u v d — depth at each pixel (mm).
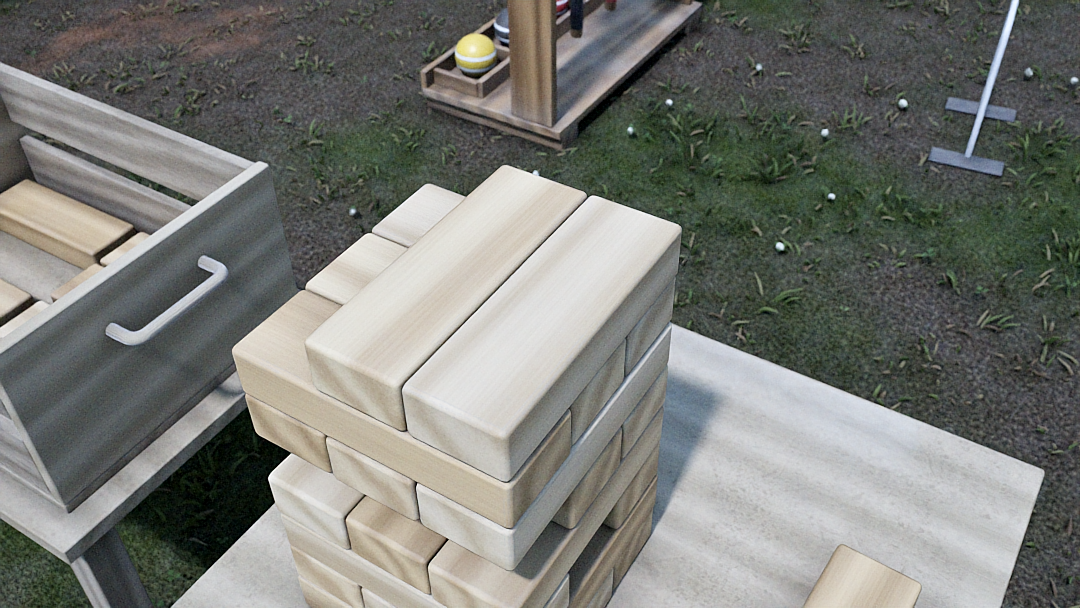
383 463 559
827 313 1605
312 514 650
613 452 633
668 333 645
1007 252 1711
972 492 826
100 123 1118
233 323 1048
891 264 1691
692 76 2156
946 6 2371
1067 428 1424
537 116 1926
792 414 891
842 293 1640
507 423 485
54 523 937
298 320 596
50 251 1202
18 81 1162
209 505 1345
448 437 506
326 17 2380
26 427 867
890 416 887
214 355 1040
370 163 1931
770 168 1880
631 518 726
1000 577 767
